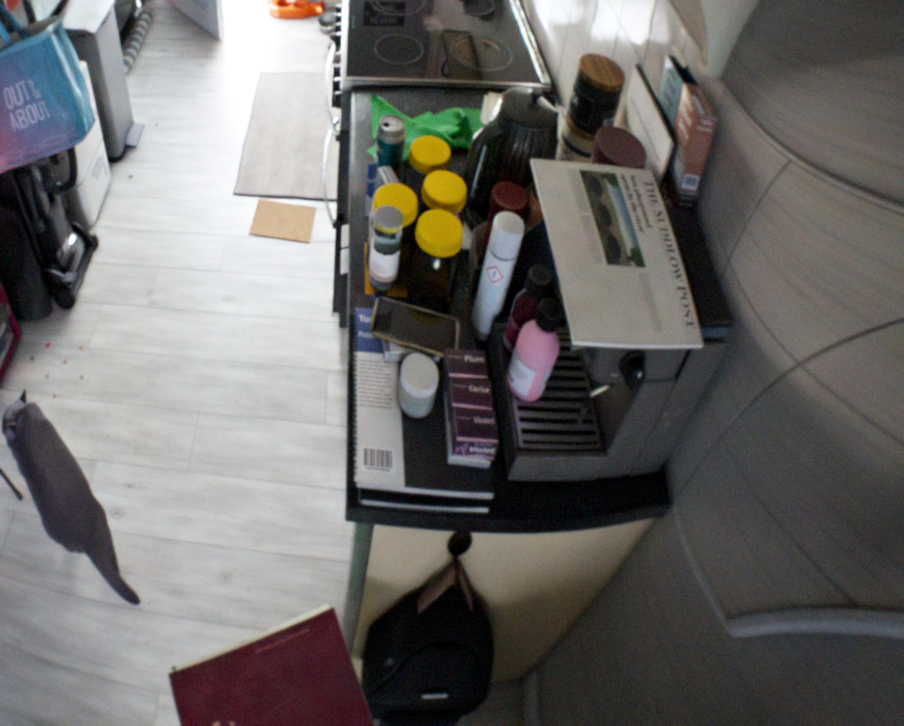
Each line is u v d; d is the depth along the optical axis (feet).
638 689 3.000
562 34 5.246
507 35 5.950
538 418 3.193
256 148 10.126
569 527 2.918
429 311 3.510
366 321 3.608
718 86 2.567
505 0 6.460
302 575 5.699
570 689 3.766
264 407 6.908
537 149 3.710
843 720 2.217
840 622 2.112
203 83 11.600
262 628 5.398
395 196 3.723
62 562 5.844
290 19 13.162
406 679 3.399
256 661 3.190
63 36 6.082
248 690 3.085
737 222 2.398
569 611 3.761
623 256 2.482
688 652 2.653
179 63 12.138
